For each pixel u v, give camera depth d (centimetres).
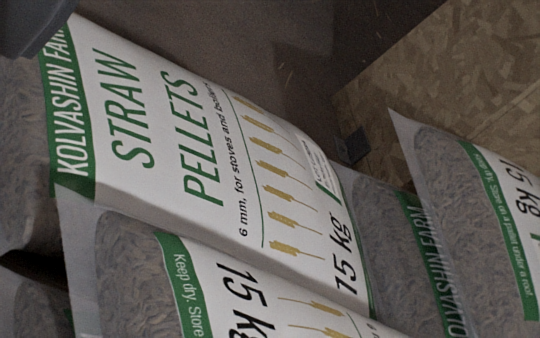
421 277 207.4
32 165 159.5
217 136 180.8
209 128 180.7
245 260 173.1
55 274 164.9
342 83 288.7
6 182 161.1
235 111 188.6
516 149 257.0
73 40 175.4
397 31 326.4
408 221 214.4
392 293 208.4
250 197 177.7
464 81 256.7
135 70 177.9
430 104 260.7
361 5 320.3
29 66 168.8
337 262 185.8
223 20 268.0
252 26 275.1
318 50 289.9
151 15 249.7
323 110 275.3
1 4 10.7
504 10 255.9
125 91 173.9
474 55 257.2
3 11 10.8
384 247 212.7
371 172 265.3
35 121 163.5
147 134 171.3
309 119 268.8
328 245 185.6
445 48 263.0
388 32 322.1
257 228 175.7
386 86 270.4
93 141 164.5
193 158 174.3
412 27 334.5
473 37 258.9
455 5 265.0
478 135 252.2
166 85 180.4
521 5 253.4
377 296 210.2
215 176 175.2
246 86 258.9
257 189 179.8
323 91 280.2
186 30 255.5
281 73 272.0
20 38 11.3
